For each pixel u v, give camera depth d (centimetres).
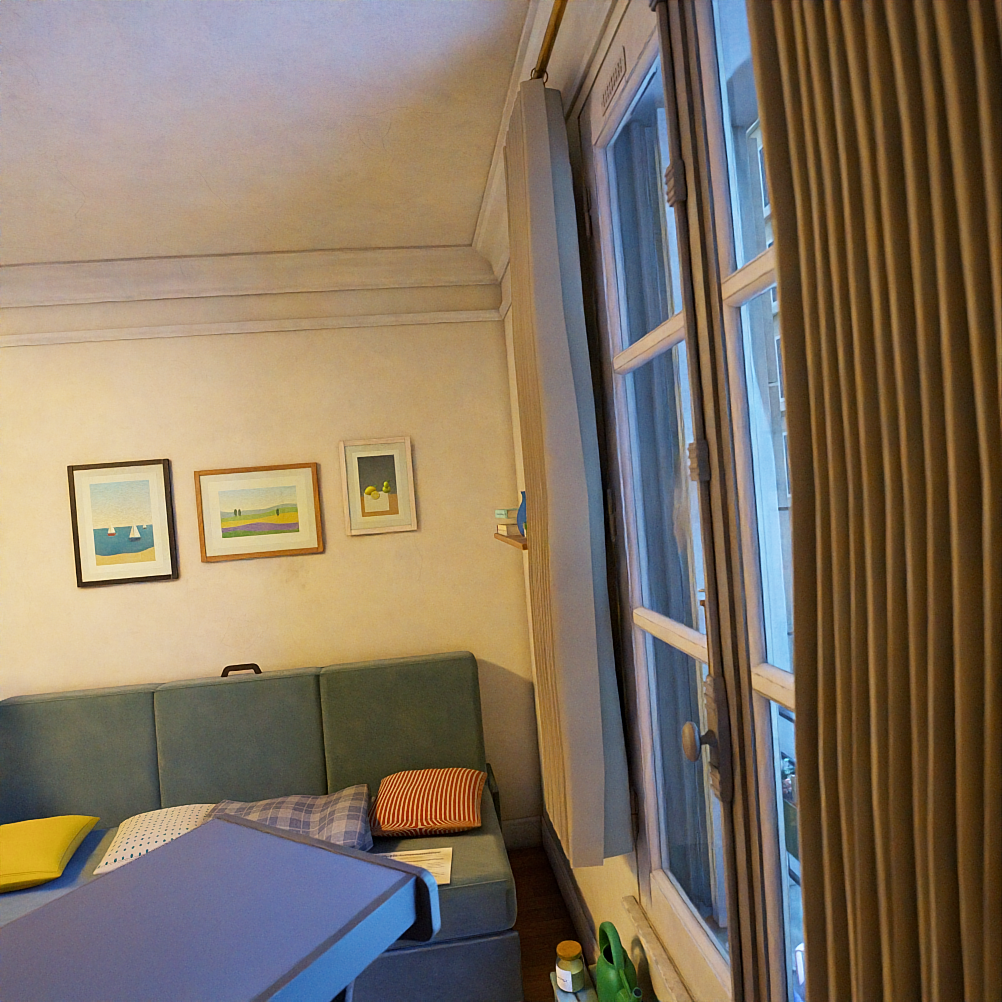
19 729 248.3
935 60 35.0
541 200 145.8
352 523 284.6
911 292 39.0
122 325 274.1
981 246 33.4
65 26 135.8
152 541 274.1
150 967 63.5
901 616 41.0
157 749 255.0
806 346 51.2
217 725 257.2
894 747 41.3
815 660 51.9
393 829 219.4
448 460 291.1
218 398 278.9
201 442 278.0
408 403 289.0
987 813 34.4
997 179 31.9
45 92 156.4
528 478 170.2
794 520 51.7
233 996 58.9
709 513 100.5
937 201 35.5
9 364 268.4
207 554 277.0
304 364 283.4
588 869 212.8
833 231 44.3
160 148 186.1
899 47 37.0
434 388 290.4
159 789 254.0
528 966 218.1
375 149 197.5
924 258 37.1
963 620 35.8
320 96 169.1
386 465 286.4
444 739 267.2
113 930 69.8
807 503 51.5
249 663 269.0
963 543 35.7
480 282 291.8
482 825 228.1
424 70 162.2
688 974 130.8
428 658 272.4
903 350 39.2
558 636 146.8
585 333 150.0
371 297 287.1
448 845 216.4
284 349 282.4
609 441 156.2
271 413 281.7
